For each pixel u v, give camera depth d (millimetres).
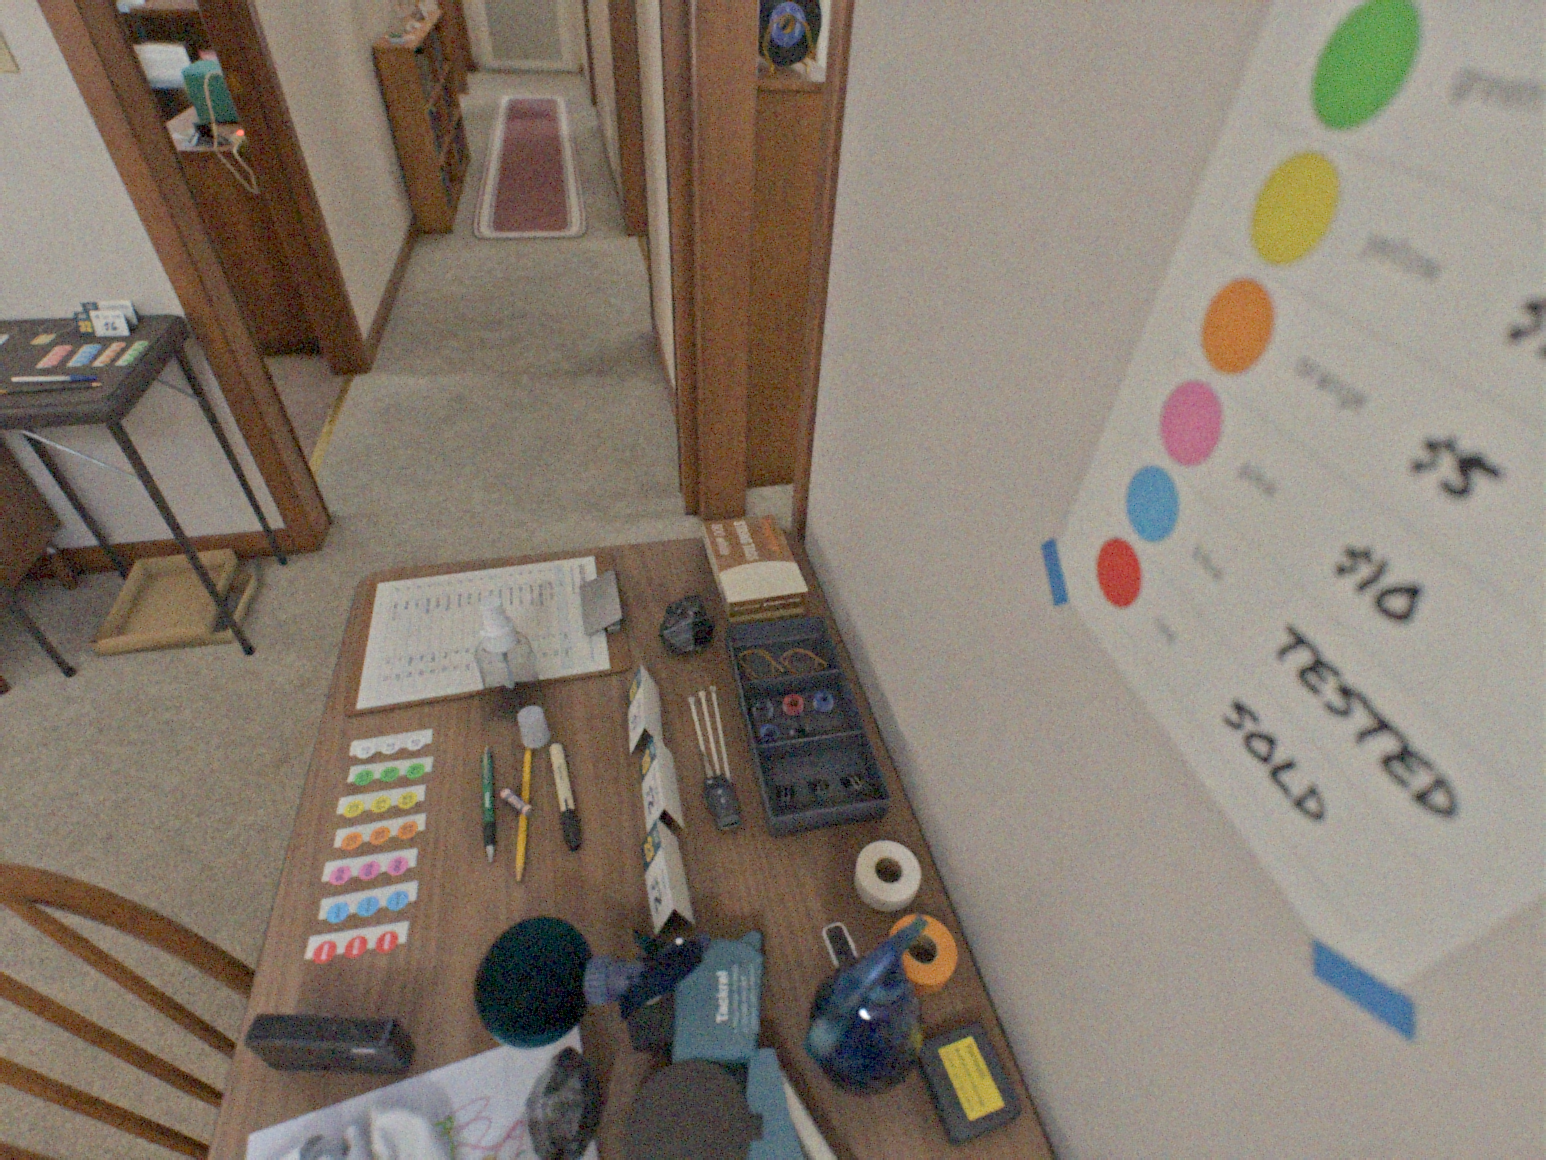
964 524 635
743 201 1783
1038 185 480
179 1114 1174
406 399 2849
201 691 1785
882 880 733
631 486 2498
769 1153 540
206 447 1920
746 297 1935
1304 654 329
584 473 2539
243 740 1688
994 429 569
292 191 2539
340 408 2770
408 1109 553
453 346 3197
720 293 1913
